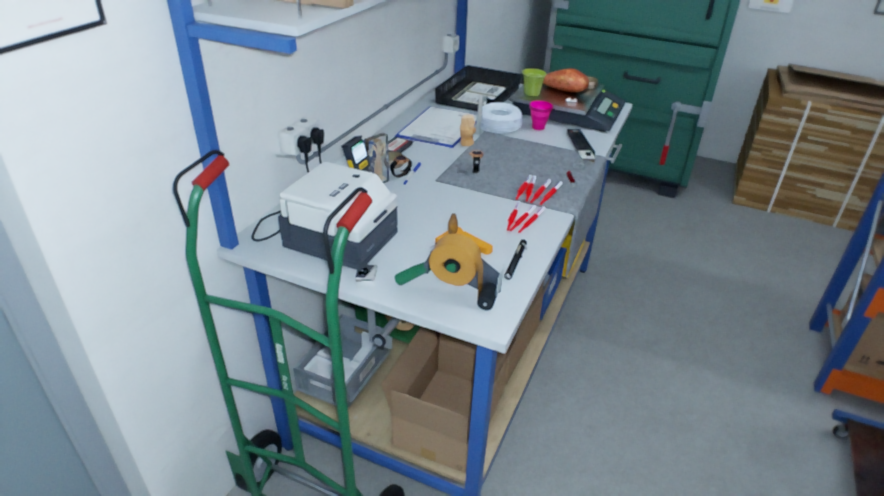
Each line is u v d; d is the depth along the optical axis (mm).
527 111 2307
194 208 1272
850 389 2264
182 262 1454
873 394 2233
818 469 2034
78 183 1137
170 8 1205
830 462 2058
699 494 1948
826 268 3031
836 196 3285
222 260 1590
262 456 1807
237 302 1357
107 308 1278
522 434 2132
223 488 1872
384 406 1981
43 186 1072
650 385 2341
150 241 1343
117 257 1269
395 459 2031
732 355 2490
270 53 1549
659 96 3309
